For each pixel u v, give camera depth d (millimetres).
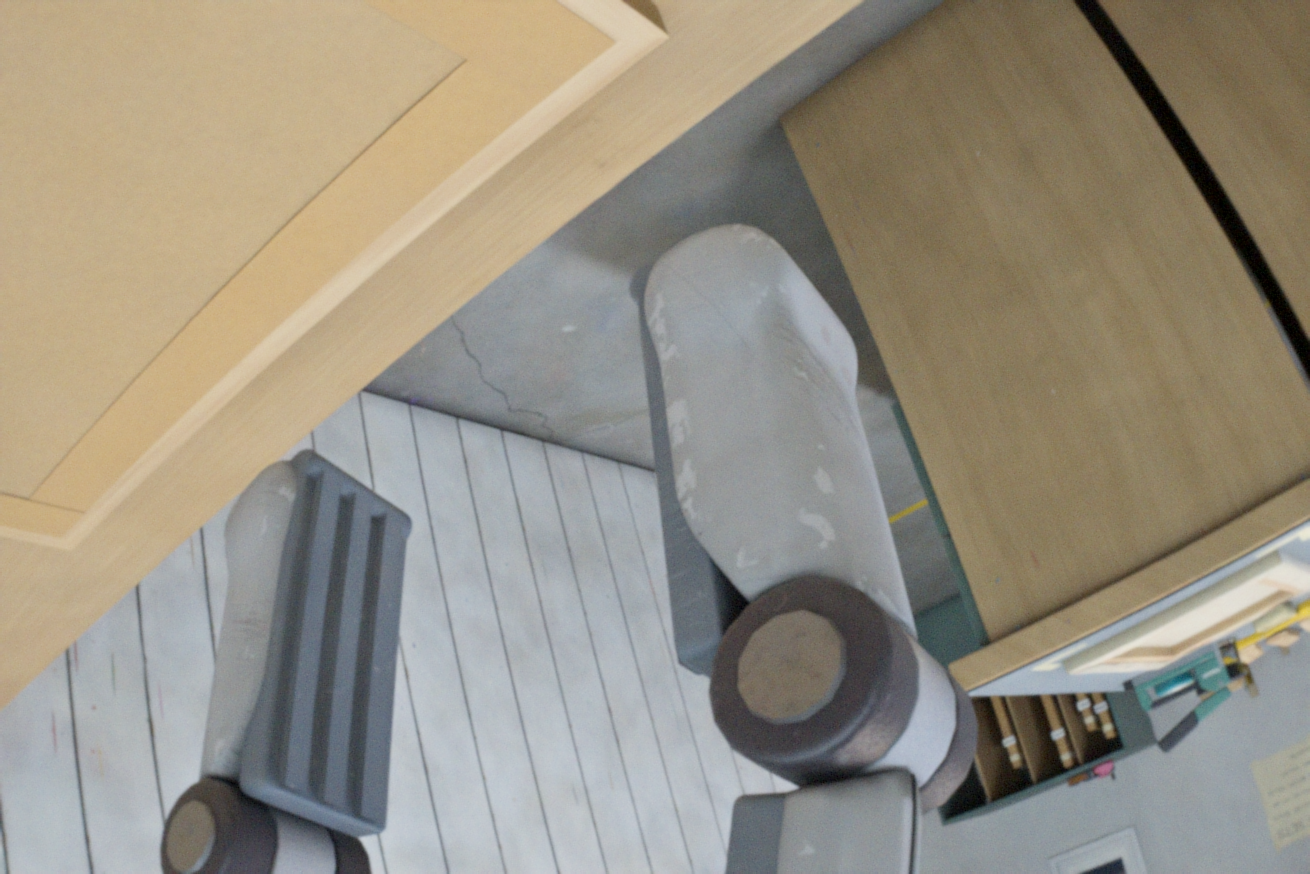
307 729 92
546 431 2375
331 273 294
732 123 1661
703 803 2188
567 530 2309
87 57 207
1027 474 1300
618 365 2210
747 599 69
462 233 315
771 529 70
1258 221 1156
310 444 1881
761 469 73
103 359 298
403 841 1605
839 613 63
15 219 240
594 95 280
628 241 1863
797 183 1831
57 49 202
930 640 4534
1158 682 1652
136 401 320
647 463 2634
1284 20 1159
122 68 213
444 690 1835
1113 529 1213
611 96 281
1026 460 1305
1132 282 1255
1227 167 1192
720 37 271
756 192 1827
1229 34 1210
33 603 454
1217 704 1587
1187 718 1606
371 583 108
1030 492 1293
